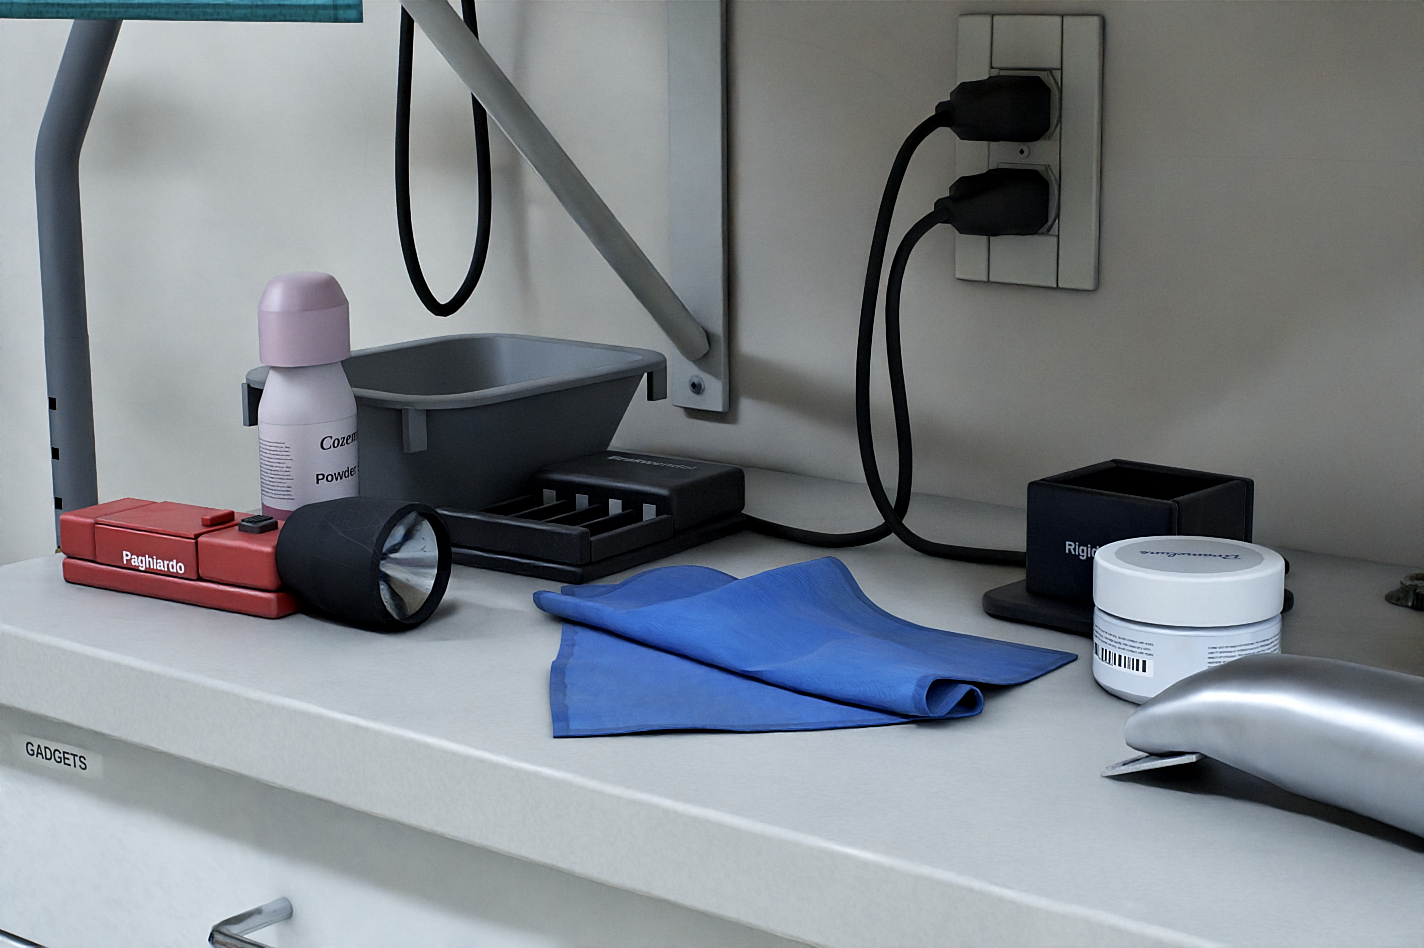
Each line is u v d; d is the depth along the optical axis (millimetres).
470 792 767
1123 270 1045
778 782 730
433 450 1048
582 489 1031
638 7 1188
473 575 980
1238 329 1015
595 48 1209
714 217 1171
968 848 675
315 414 1002
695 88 1166
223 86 1385
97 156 1465
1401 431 978
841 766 744
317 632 898
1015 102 1027
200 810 895
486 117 1244
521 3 1235
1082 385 1066
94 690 881
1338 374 991
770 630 849
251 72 1369
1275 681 694
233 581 922
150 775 910
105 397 1497
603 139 1215
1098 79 1033
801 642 843
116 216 1463
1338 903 633
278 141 1364
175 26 1403
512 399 1060
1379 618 905
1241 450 1023
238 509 1435
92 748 930
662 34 1181
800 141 1140
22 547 1575
